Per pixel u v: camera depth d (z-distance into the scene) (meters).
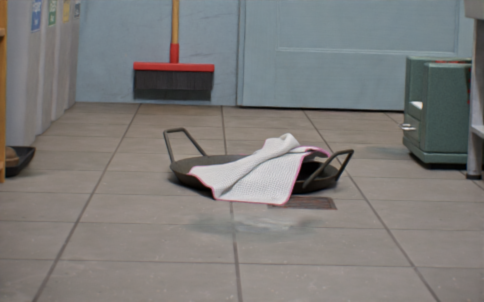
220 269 1.913
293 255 2.027
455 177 2.908
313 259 2.002
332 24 4.283
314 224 2.291
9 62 3.035
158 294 1.750
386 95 4.305
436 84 2.983
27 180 2.672
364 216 2.385
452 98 2.988
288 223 2.292
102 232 2.159
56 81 3.726
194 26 4.365
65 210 2.348
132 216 2.311
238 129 3.699
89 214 2.316
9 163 2.761
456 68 2.982
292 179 2.578
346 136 3.616
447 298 1.780
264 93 4.280
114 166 2.907
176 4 4.300
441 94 2.985
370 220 2.347
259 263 1.962
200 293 1.763
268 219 2.324
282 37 4.278
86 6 4.338
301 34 4.280
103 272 1.869
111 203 2.435
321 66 4.283
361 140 3.535
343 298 1.761
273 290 1.794
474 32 2.865
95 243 2.068
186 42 4.369
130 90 4.373
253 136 3.546
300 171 2.891
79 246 2.042
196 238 2.134
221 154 3.162
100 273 1.862
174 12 4.302
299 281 1.853
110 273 1.864
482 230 2.286
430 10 4.298
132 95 4.375
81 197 2.490
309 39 4.283
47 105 3.515
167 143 2.831
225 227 2.237
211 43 4.374
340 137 3.588
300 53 4.275
